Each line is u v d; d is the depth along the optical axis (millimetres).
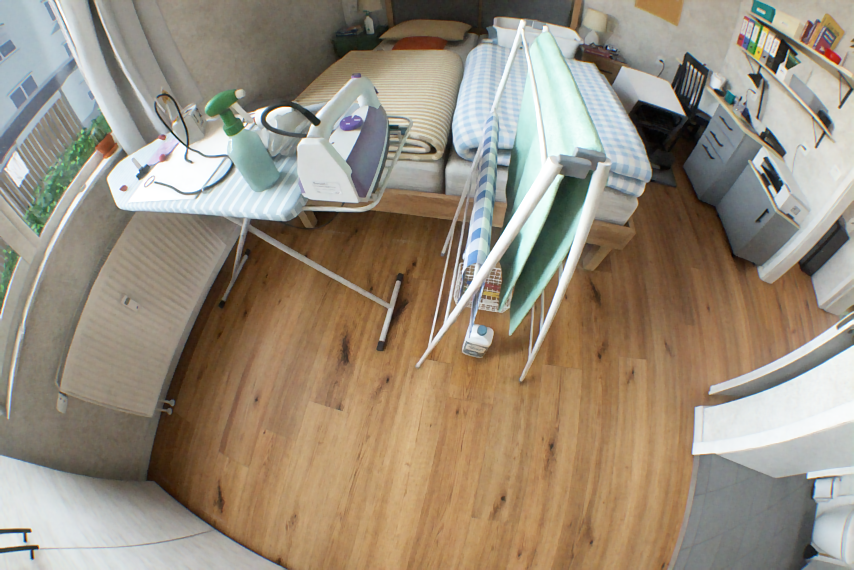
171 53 688
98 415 707
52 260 506
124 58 467
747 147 948
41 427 350
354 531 860
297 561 785
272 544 818
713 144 1247
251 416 1095
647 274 1283
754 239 1044
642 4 1188
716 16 796
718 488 685
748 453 584
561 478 901
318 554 807
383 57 1364
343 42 1973
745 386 741
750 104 1006
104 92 498
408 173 1072
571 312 1227
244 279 1445
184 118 558
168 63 711
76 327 587
